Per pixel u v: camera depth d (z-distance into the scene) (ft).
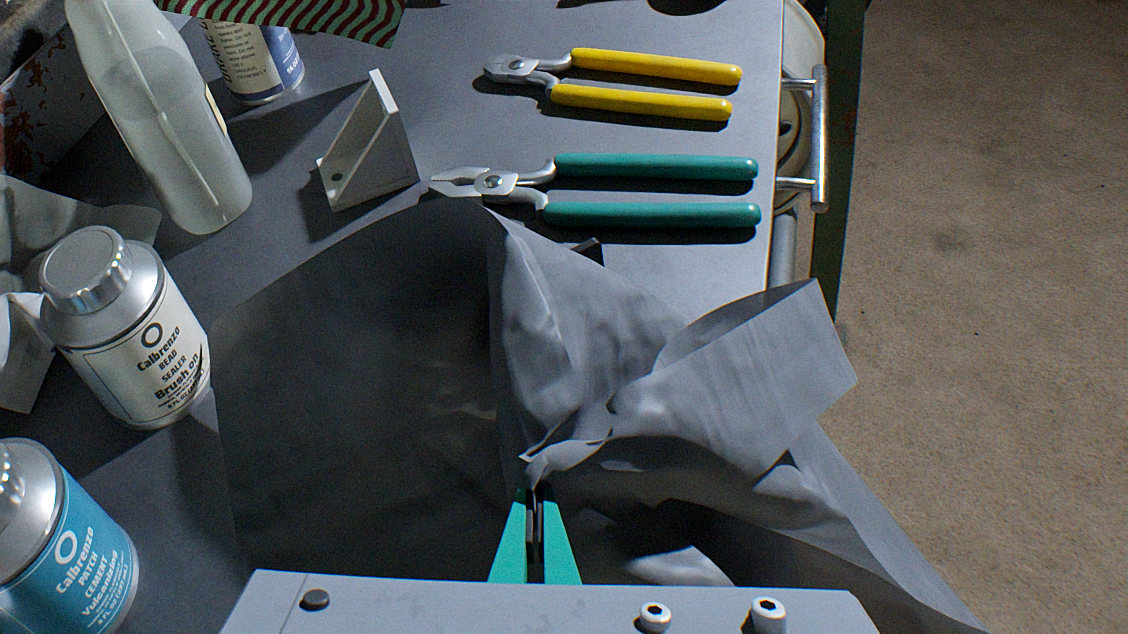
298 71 2.148
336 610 0.532
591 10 1.942
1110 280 3.392
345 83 2.070
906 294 3.729
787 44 3.929
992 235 3.783
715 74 1.556
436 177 1.619
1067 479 2.878
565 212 1.412
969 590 2.723
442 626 0.498
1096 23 4.582
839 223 3.220
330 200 1.699
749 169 1.328
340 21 2.006
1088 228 3.617
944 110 4.525
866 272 3.918
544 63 1.788
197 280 1.668
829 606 0.449
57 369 1.586
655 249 1.315
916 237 3.952
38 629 1.016
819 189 1.617
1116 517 2.743
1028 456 2.982
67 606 1.023
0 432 1.491
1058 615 2.592
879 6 5.475
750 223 1.254
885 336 3.607
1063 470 2.905
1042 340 3.301
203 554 1.151
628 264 1.313
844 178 3.086
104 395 1.354
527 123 1.700
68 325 1.295
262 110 2.103
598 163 1.478
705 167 1.371
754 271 1.202
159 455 1.333
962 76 4.671
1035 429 3.046
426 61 2.022
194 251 1.746
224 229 1.772
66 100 2.257
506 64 1.834
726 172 1.350
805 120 3.885
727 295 1.188
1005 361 3.293
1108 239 3.540
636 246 1.336
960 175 4.133
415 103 1.899
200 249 1.745
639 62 1.667
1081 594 2.615
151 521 1.228
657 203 1.346
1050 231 3.678
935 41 4.993
